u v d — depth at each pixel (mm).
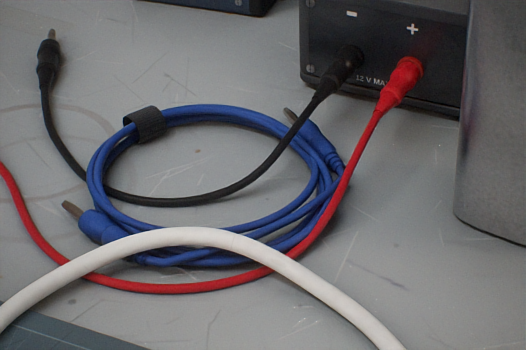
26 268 491
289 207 500
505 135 469
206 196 518
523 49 445
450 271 483
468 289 475
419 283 478
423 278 480
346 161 543
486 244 496
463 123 480
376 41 557
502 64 453
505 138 469
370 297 472
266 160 521
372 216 512
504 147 472
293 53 618
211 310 469
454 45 541
